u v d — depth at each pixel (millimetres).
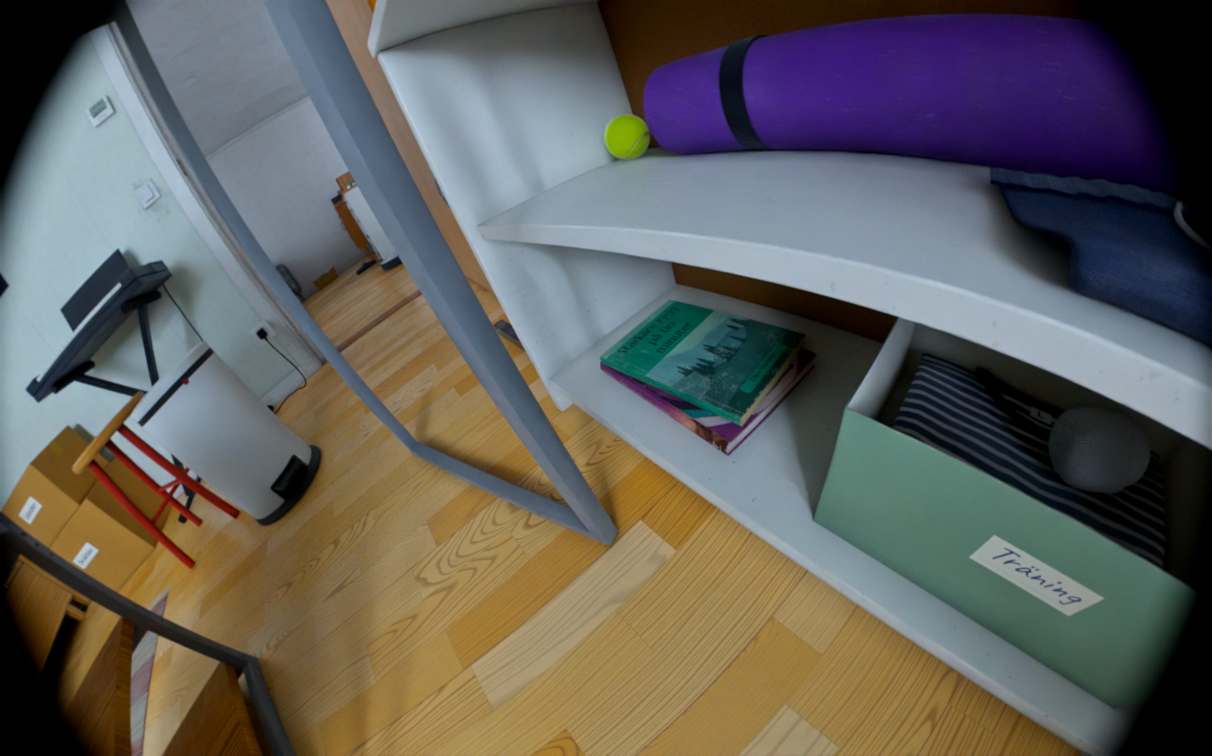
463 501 568
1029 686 125
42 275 467
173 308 914
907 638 245
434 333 1158
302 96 3108
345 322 1873
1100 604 84
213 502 713
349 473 734
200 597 567
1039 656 130
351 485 698
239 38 1405
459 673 358
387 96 809
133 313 798
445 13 257
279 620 472
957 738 161
